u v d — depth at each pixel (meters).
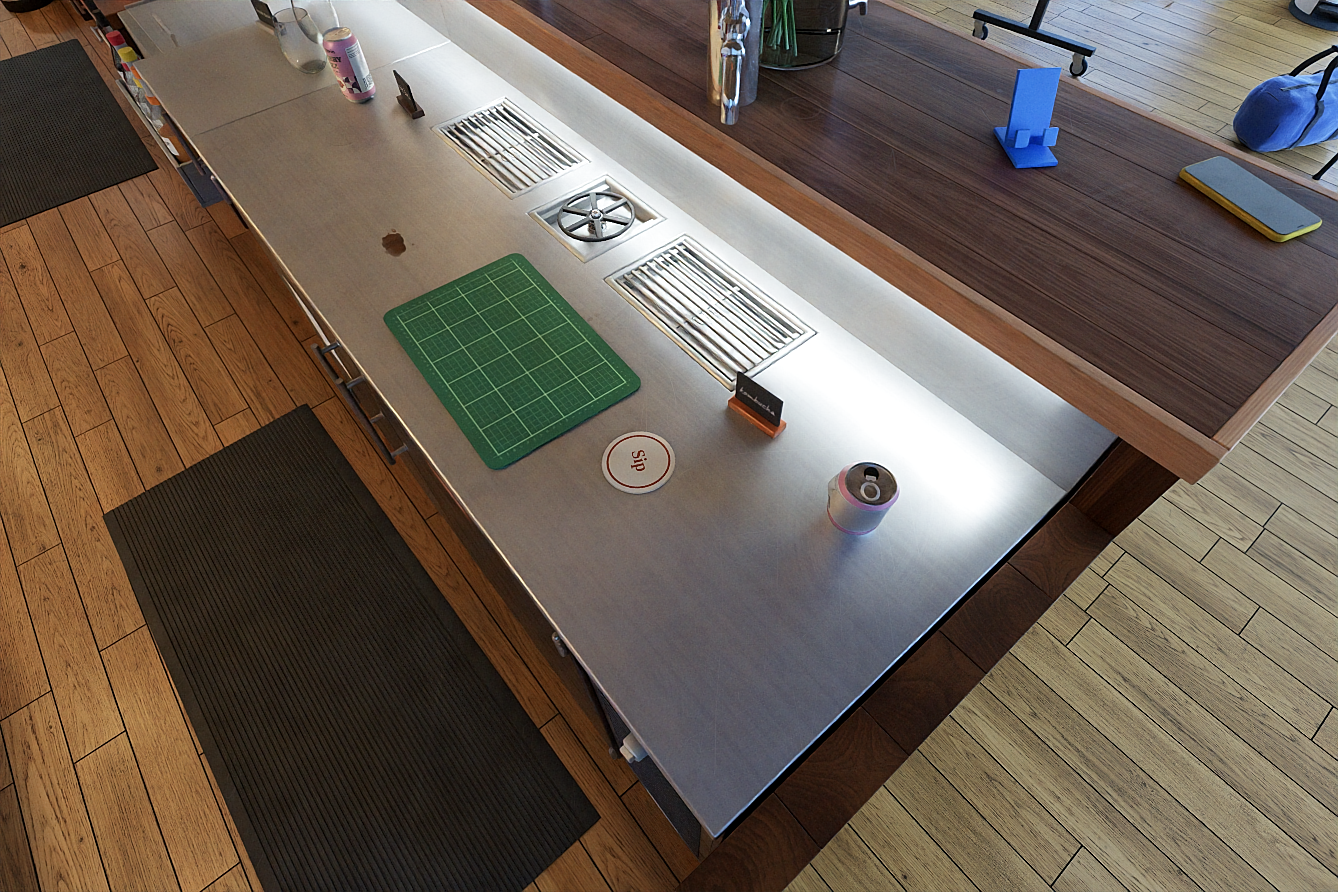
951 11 3.493
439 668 1.633
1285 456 1.928
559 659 1.142
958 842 1.410
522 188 1.217
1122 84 3.064
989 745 1.515
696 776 0.669
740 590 0.778
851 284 0.942
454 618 1.703
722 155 0.974
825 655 0.734
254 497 1.916
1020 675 1.599
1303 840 1.399
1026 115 0.914
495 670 1.629
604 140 1.248
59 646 1.685
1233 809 1.433
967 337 0.832
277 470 1.963
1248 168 0.903
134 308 2.367
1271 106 2.594
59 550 1.837
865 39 1.121
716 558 0.801
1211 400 0.686
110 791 1.497
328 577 1.770
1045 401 0.793
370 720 1.568
